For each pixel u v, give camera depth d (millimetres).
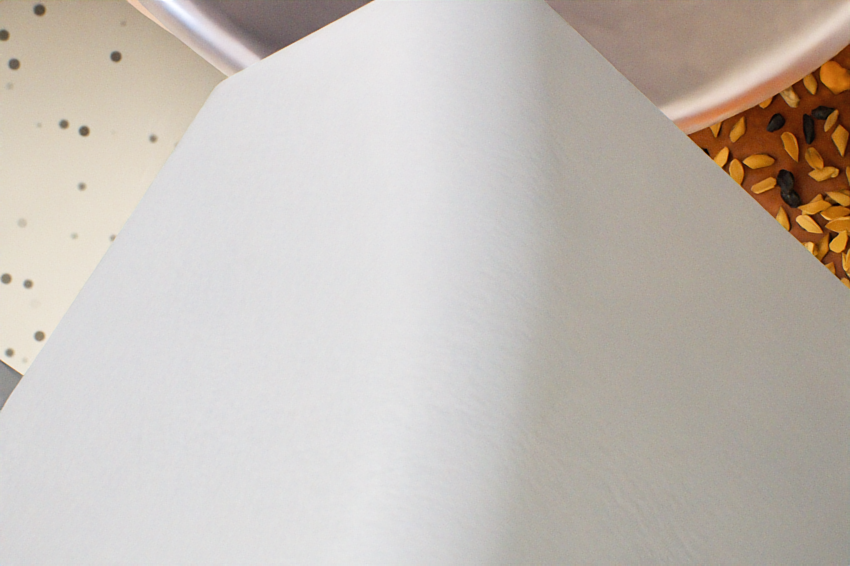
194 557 69
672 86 159
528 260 76
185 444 76
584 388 73
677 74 159
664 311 84
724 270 94
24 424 89
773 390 89
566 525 67
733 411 83
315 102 95
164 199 99
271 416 73
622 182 90
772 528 79
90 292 96
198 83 277
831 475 88
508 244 77
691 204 97
